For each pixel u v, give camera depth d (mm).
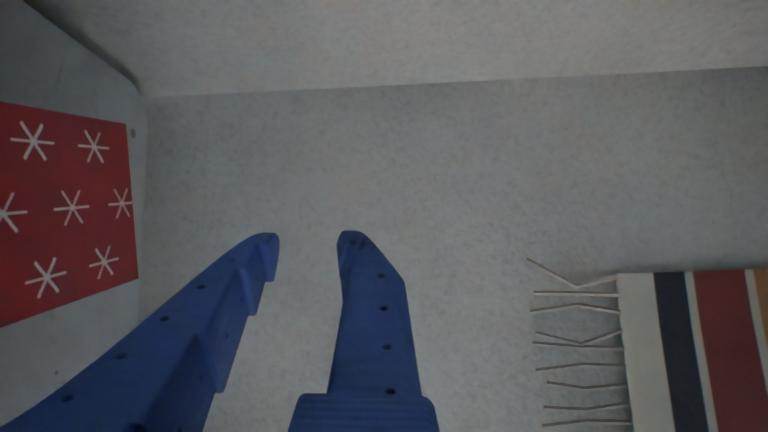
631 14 435
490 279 525
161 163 569
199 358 92
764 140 529
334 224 545
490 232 533
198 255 549
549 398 503
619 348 491
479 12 426
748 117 534
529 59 512
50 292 295
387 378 81
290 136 564
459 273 528
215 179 562
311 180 554
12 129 271
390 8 418
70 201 313
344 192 550
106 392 79
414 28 449
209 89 566
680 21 449
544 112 549
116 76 470
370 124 560
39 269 287
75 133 320
